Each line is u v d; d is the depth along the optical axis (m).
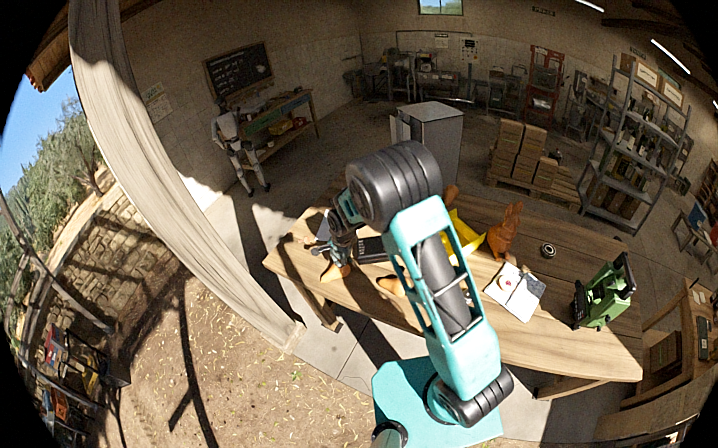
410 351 1.356
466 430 0.389
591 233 0.829
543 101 3.286
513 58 3.360
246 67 2.494
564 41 2.432
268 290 1.787
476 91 4.124
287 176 2.966
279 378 1.288
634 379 0.324
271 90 3.030
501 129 1.915
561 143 3.037
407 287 0.316
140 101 0.372
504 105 3.890
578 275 0.706
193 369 1.292
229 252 0.857
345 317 1.575
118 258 1.609
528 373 1.089
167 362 1.304
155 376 1.187
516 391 1.032
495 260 0.836
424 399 0.465
